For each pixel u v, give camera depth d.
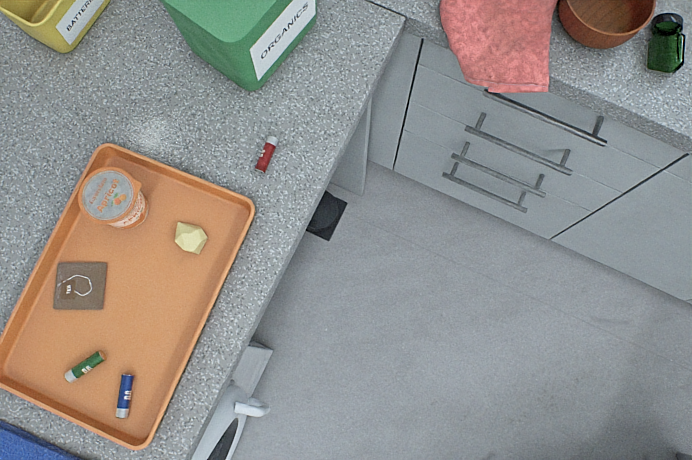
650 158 0.950
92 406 0.702
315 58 0.803
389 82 1.111
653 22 0.790
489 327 1.625
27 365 0.712
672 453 1.553
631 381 1.594
